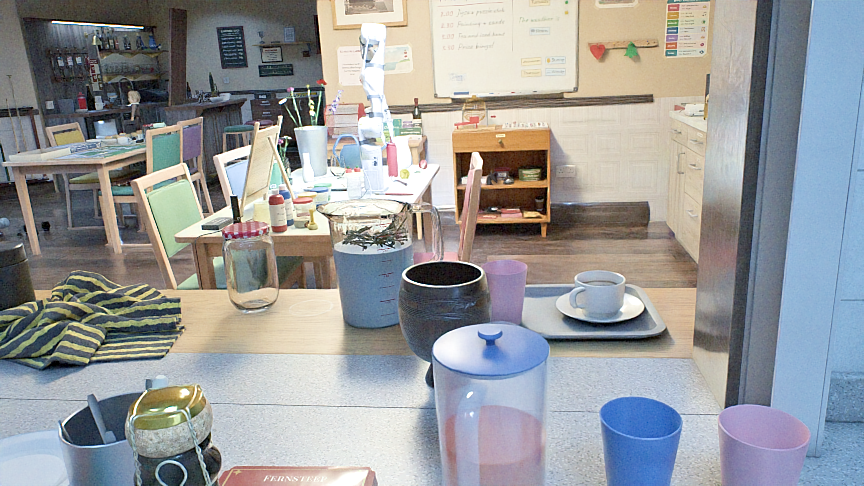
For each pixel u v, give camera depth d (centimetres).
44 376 99.3
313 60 964.3
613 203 511.5
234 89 992.1
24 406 90.6
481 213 507.1
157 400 25.1
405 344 103.8
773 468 56.9
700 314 89.4
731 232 75.7
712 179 82.9
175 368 99.7
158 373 98.3
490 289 105.1
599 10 474.8
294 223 246.9
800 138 61.8
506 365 57.4
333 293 128.3
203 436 25.4
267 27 959.6
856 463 69.3
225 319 118.0
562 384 88.8
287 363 99.4
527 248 458.0
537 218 483.0
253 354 103.1
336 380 93.3
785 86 67.9
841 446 72.3
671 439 59.3
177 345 108.0
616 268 407.0
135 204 550.4
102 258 489.1
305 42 941.6
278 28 957.9
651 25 473.1
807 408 69.1
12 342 104.4
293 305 123.1
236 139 763.0
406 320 85.4
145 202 265.1
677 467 70.2
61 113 756.9
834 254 64.3
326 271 328.2
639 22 473.6
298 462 74.6
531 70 491.1
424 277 92.7
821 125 61.2
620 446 60.3
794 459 56.7
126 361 103.0
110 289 130.1
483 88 499.7
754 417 63.3
